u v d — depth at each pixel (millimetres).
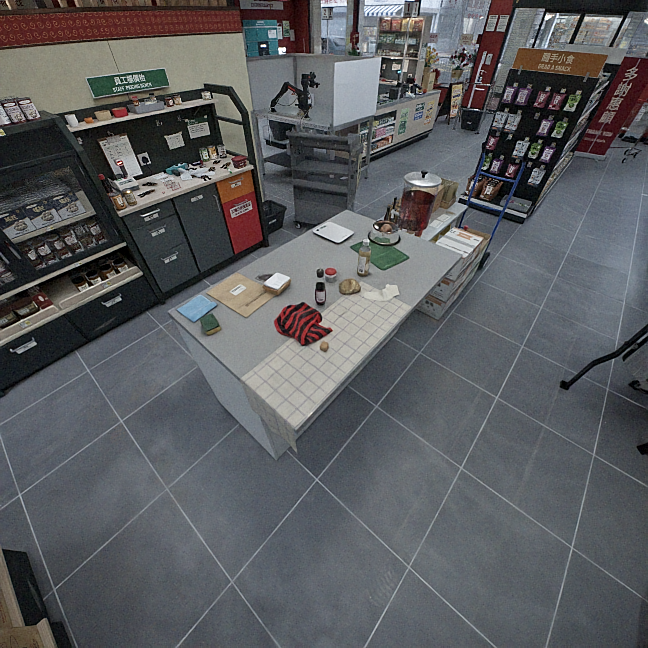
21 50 1657
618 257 3201
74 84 1909
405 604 1289
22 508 1543
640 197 4346
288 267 1600
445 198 2634
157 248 2394
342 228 1856
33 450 1763
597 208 4054
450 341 2364
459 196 4286
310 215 3407
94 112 2036
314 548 1438
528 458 1727
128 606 1279
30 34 1651
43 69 1766
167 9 2068
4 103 1503
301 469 1699
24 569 1319
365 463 1720
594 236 3514
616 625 1214
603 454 1732
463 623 1241
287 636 1219
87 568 1371
